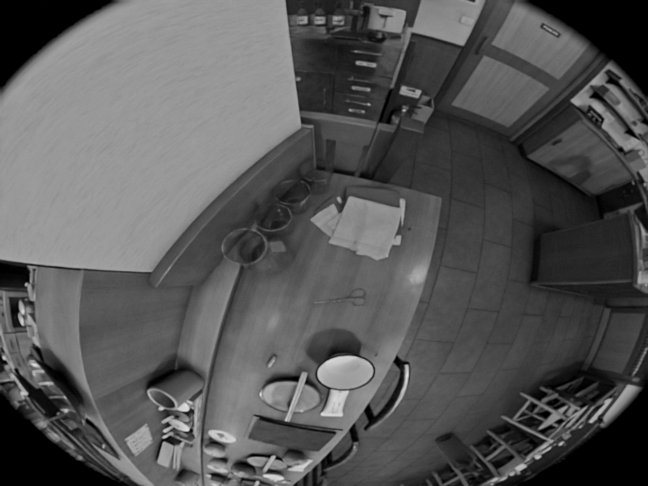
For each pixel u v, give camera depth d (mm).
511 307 1136
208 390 403
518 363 1010
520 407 844
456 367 1046
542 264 1090
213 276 457
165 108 136
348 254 496
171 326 380
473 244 1247
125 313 245
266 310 466
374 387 414
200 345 417
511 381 965
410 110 1152
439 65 920
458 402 956
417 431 889
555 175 1407
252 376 423
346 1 402
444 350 1085
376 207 493
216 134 224
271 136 319
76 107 60
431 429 885
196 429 313
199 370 398
